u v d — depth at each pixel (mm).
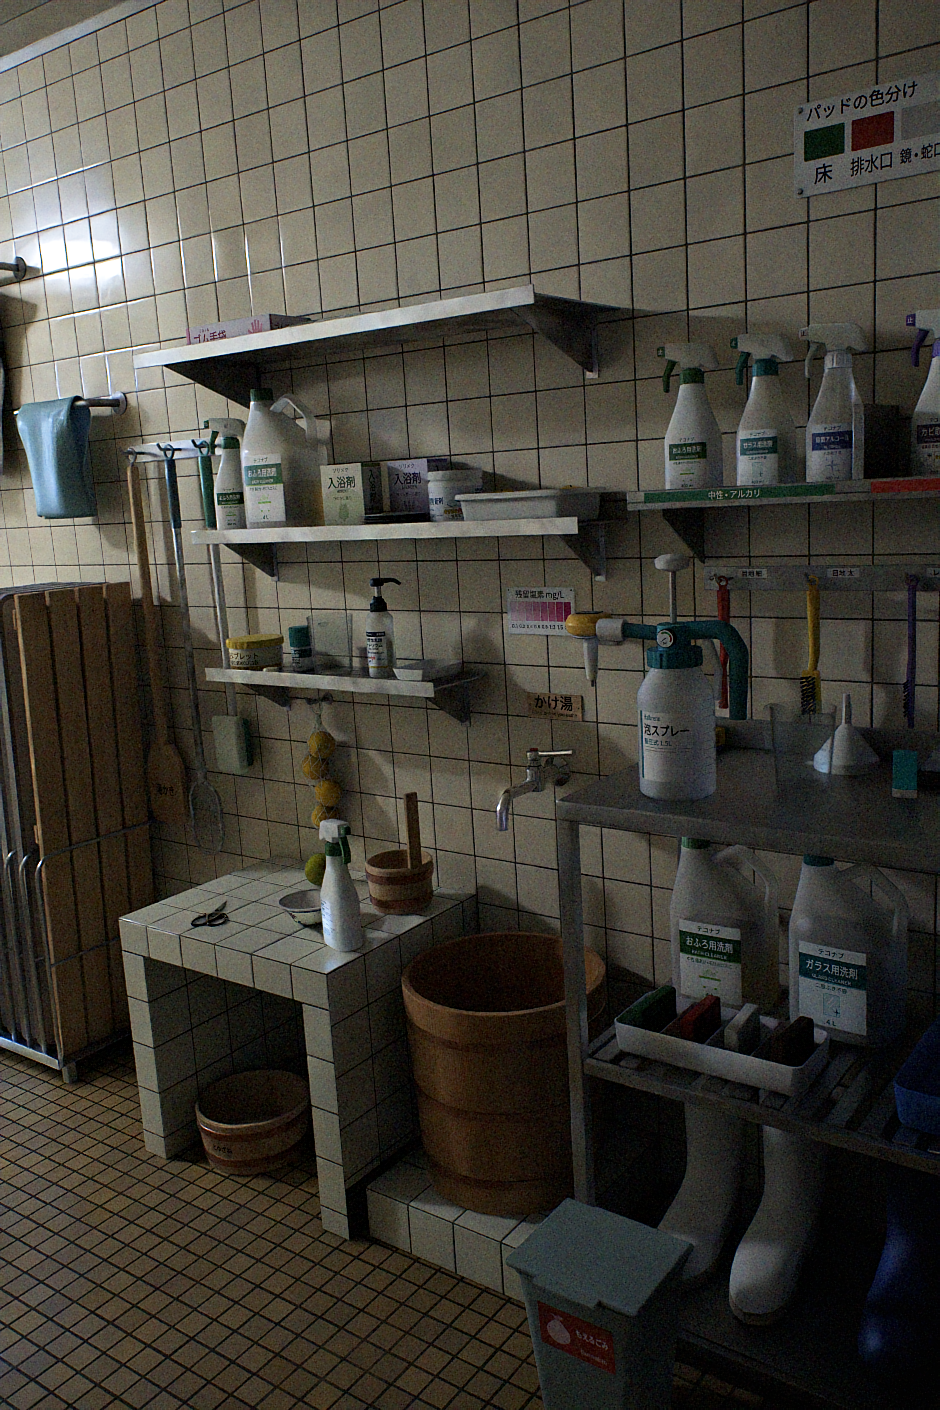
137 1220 2237
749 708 1963
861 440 1615
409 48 2115
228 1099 2527
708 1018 1771
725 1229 1944
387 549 2362
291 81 2286
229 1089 2529
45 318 2865
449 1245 2025
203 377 2366
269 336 2077
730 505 1737
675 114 1851
